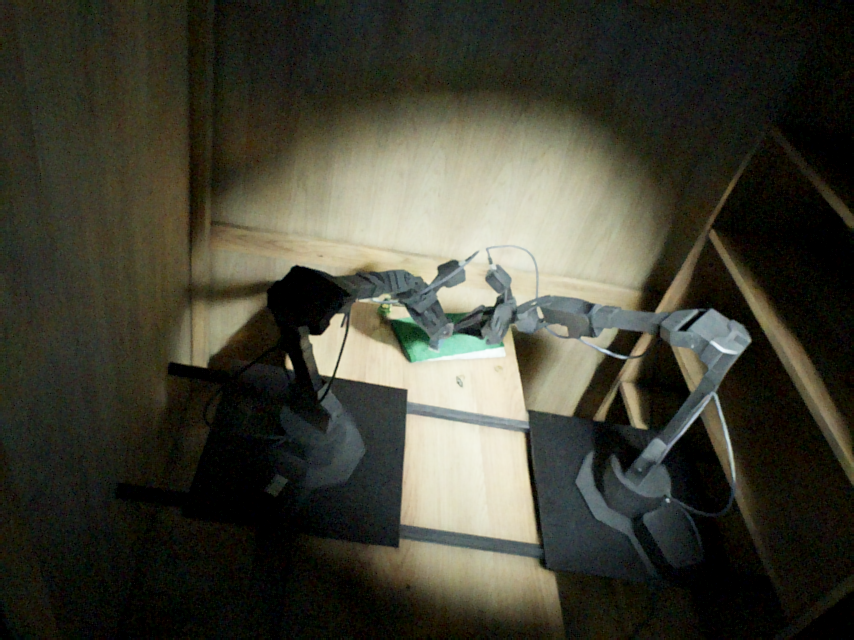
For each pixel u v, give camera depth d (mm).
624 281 1828
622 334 1957
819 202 1492
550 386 2095
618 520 1358
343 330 1643
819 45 1265
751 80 1468
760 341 1690
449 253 1753
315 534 1209
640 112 1511
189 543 1625
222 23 1364
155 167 1208
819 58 1281
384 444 1385
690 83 1470
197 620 1501
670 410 1813
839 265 1514
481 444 1473
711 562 1342
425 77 1447
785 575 1189
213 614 1517
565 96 1482
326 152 1556
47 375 836
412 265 1750
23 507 819
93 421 1055
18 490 796
